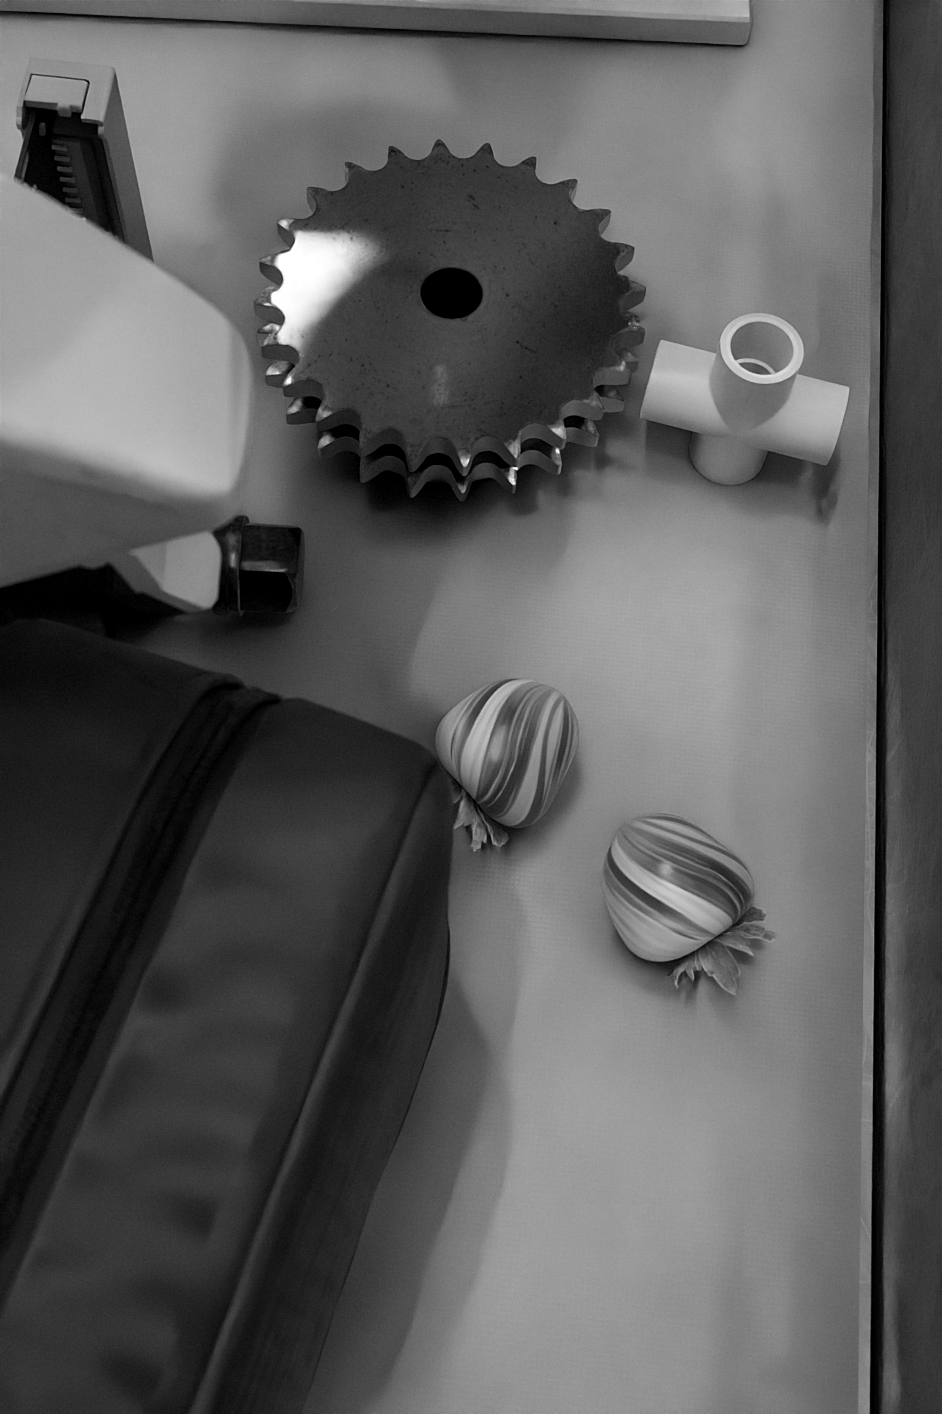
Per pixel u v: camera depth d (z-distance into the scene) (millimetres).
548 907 546
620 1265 505
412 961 368
